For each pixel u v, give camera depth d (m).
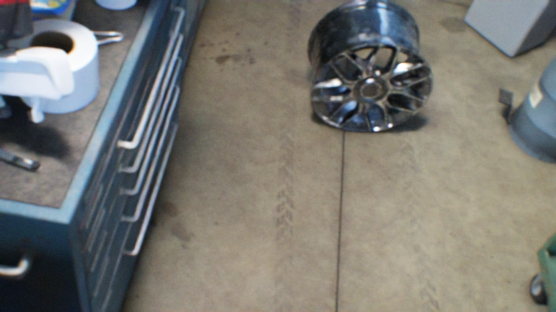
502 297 2.224
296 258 2.163
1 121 1.082
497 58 3.203
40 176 1.022
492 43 3.285
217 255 2.110
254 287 2.057
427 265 2.252
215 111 2.562
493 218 2.465
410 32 2.428
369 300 2.109
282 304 2.036
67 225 0.983
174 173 2.307
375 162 2.544
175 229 2.147
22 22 0.914
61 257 1.079
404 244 2.294
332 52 2.368
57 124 1.101
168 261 2.060
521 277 2.299
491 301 2.203
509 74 3.130
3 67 0.946
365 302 2.101
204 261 2.086
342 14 2.441
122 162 1.334
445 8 3.426
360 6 2.421
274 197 2.322
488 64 3.153
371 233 2.298
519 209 2.525
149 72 1.444
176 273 2.037
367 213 2.358
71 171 1.040
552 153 2.687
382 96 2.482
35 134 1.077
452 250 2.319
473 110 2.888
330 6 3.228
